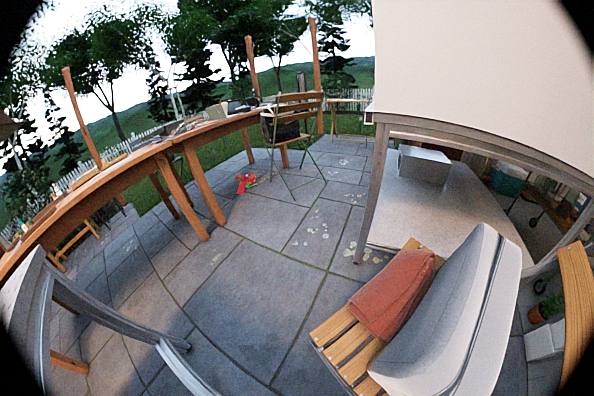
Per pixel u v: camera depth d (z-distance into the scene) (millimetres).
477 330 79
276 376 400
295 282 758
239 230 1109
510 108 162
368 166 1741
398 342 146
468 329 79
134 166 539
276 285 751
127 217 1391
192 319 579
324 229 1045
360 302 243
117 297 580
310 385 364
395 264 301
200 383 243
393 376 91
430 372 64
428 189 900
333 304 642
